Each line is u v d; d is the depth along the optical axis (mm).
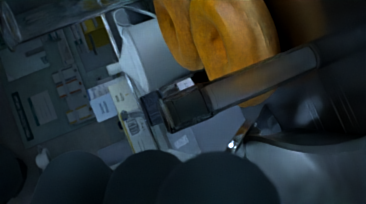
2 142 3391
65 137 3470
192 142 384
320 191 236
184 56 358
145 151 64
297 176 252
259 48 228
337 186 230
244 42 228
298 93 249
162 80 493
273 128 310
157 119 427
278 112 291
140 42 470
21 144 3409
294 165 258
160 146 901
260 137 228
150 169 59
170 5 338
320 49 205
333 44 191
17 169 79
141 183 57
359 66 178
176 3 334
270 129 317
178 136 459
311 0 195
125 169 60
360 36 169
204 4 249
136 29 483
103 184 74
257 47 228
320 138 200
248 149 265
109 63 3657
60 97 3452
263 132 336
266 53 229
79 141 3478
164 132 769
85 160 74
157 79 487
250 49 228
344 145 142
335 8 178
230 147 298
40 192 71
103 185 74
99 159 78
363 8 159
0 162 75
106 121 3544
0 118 3431
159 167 59
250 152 266
